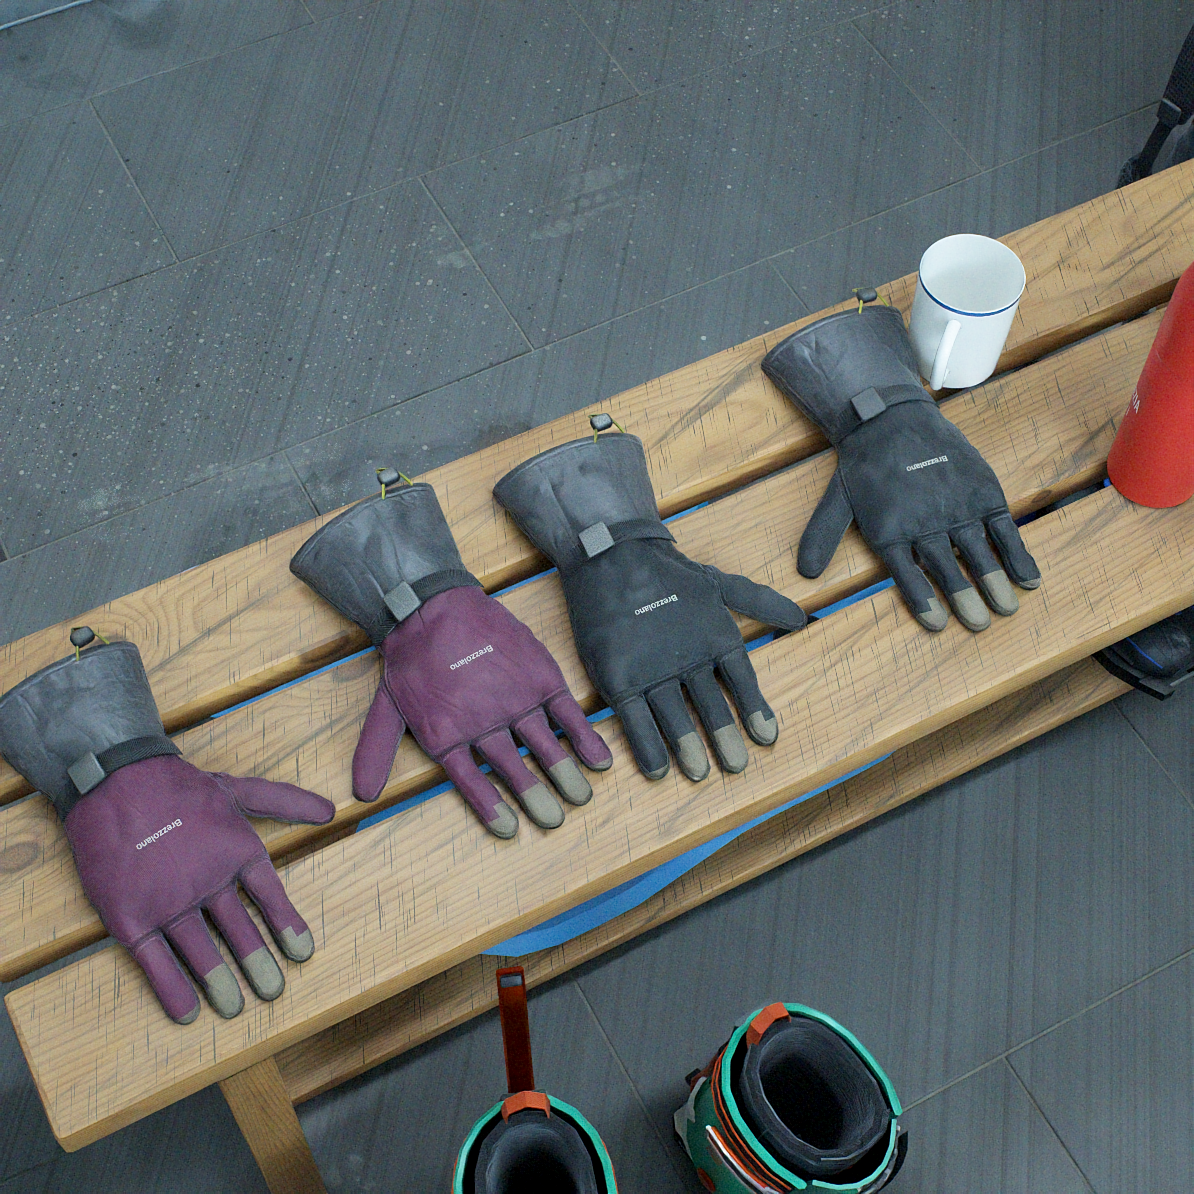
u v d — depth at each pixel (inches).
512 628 51.36
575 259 84.84
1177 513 55.85
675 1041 65.19
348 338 82.11
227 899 47.74
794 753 51.29
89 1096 45.88
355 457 78.62
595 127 89.40
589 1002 65.92
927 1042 65.29
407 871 49.23
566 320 82.89
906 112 90.29
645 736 50.50
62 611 74.30
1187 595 54.51
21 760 49.32
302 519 76.85
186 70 91.13
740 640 52.09
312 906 48.66
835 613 53.81
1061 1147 63.48
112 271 84.01
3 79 90.63
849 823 62.96
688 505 56.86
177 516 76.85
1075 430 57.48
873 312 57.27
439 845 49.65
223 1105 63.71
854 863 68.92
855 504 54.62
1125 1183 62.75
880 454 54.59
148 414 79.68
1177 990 66.45
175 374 80.88
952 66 92.07
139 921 46.99
